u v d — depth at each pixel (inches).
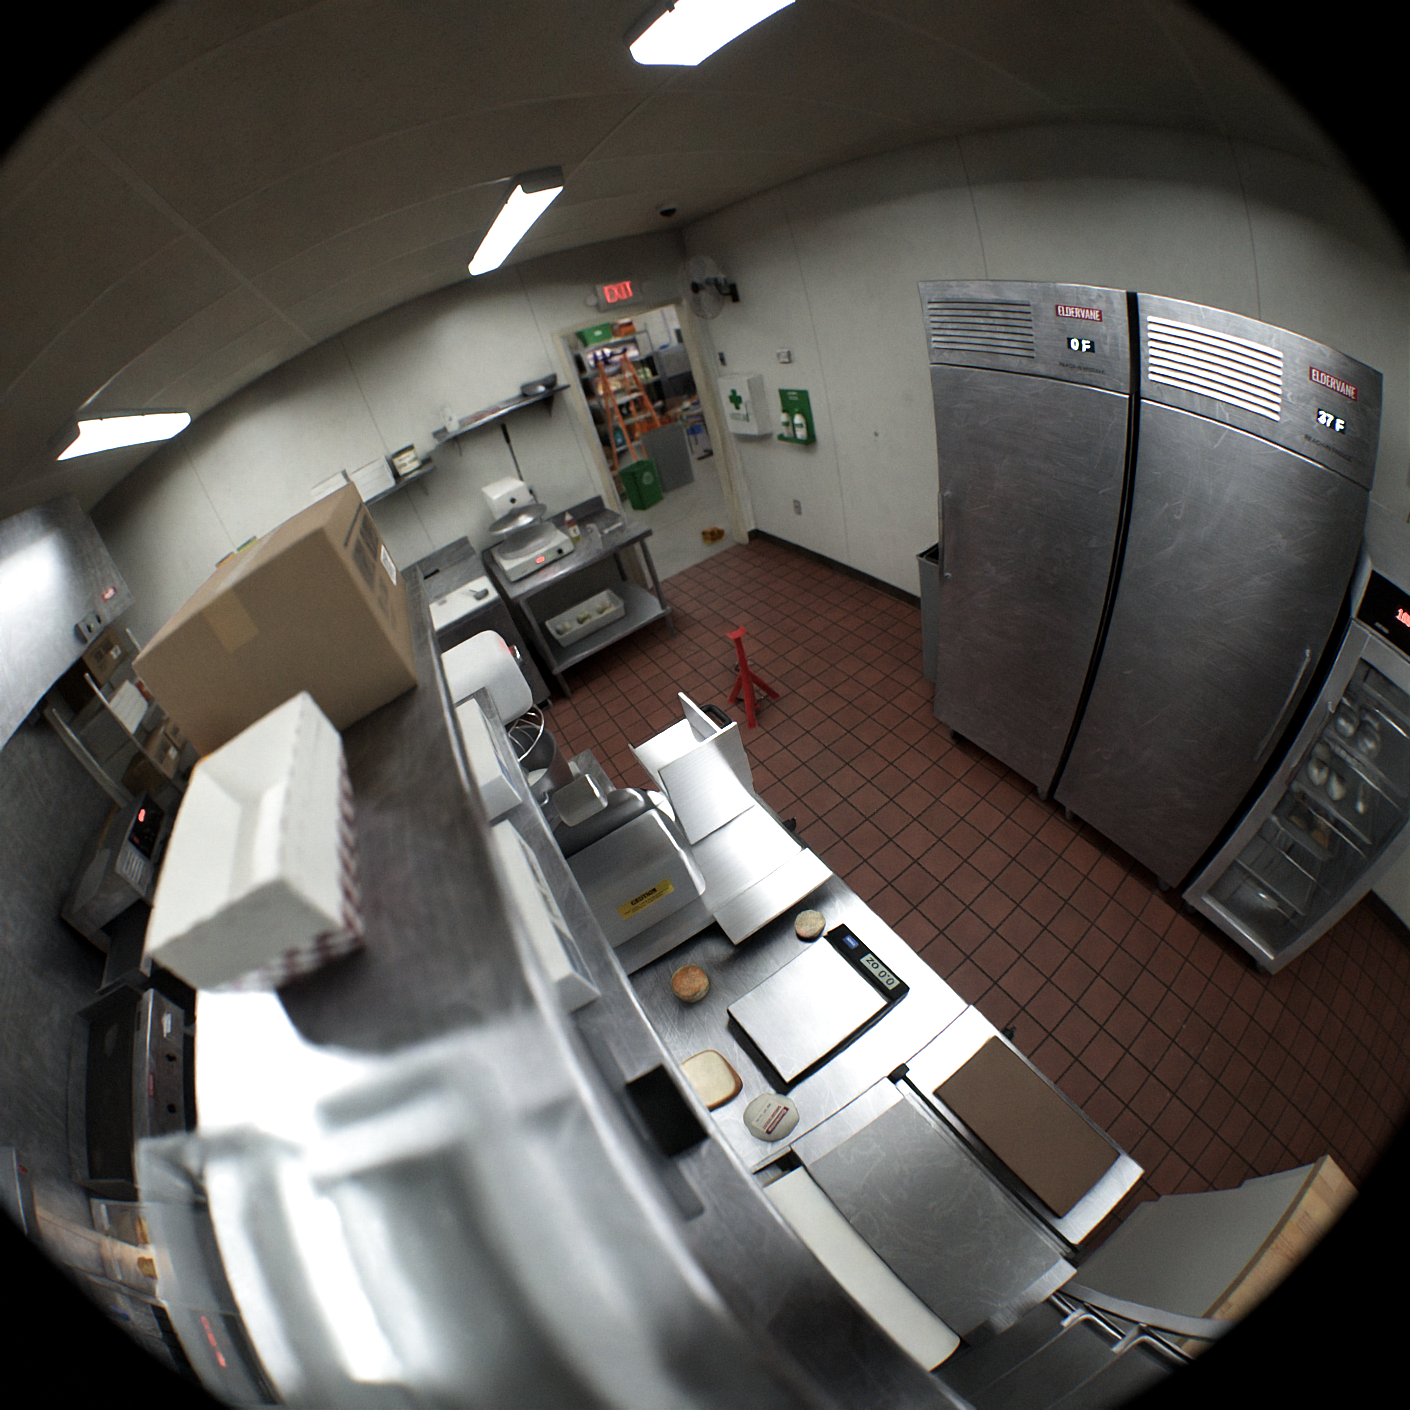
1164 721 46.55
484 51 16.72
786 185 79.43
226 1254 3.38
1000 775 83.85
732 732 42.73
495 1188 6.18
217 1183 5.17
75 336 17.87
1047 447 46.61
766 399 133.97
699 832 46.86
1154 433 33.56
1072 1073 42.85
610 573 160.17
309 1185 5.82
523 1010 9.22
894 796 88.19
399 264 65.24
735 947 41.53
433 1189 6.12
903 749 95.48
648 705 126.01
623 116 36.39
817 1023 32.40
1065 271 48.49
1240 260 21.83
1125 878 60.11
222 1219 4.28
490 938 10.77
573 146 42.22
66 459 38.09
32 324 10.48
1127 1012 45.13
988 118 34.97
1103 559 46.93
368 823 14.82
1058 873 66.13
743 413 138.38
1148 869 59.09
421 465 112.80
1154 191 26.13
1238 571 30.87
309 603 16.82
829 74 28.59
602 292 115.98
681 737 54.85
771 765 101.98
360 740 18.72
